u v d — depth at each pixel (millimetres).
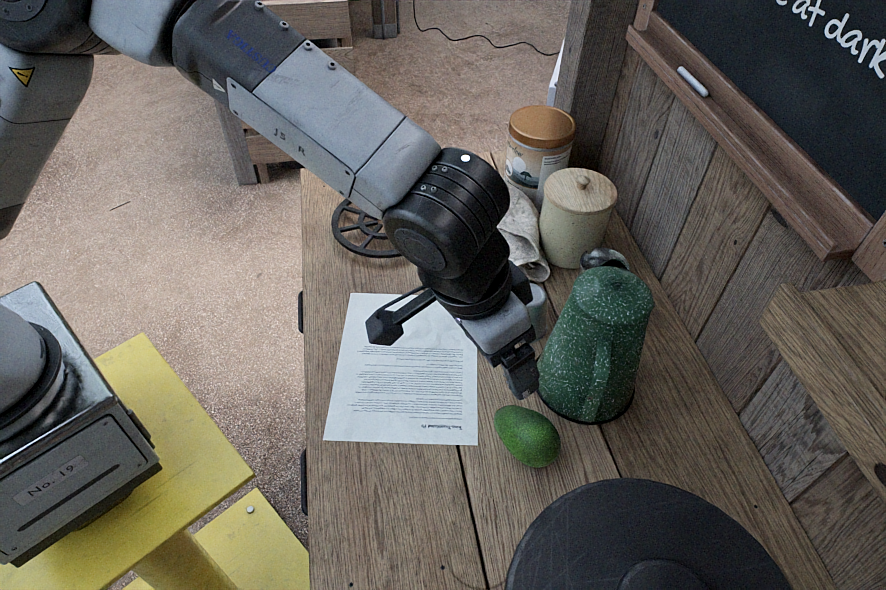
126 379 948
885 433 356
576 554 295
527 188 1109
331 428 813
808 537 730
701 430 826
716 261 857
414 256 425
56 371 635
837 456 667
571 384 789
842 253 584
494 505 744
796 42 637
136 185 2638
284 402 1885
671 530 305
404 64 3502
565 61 1107
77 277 2238
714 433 823
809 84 627
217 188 2637
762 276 760
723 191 820
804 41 626
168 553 1027
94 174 2687
